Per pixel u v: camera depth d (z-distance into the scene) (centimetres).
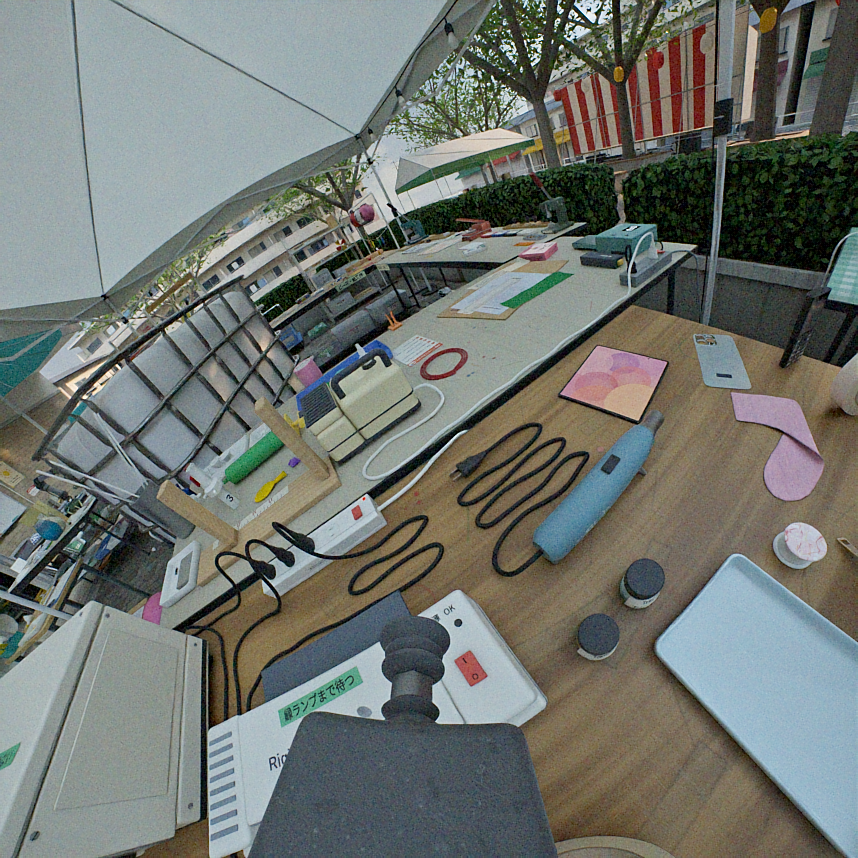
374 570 37.5
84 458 83.1
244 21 73.6
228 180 178.9
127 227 147.5
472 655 19.7
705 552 22.1
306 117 166.7
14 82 43.0
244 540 50.1
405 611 28.7
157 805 14.5
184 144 124.2
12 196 64.5
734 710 12.8
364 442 55.5
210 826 13.5
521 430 44.6
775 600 15.9
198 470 54.1
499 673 18.4
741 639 15.7
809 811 6.8
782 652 13.4
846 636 11.0
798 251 66.1
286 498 53.9
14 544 218.8
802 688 11.3
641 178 103.7
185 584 48.3
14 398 295.2
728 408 30.5
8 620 71.9
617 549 27.1
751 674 13.7
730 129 49.2
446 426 52.1
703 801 10.2
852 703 9.1
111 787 12.8
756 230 75.1
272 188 213.0
